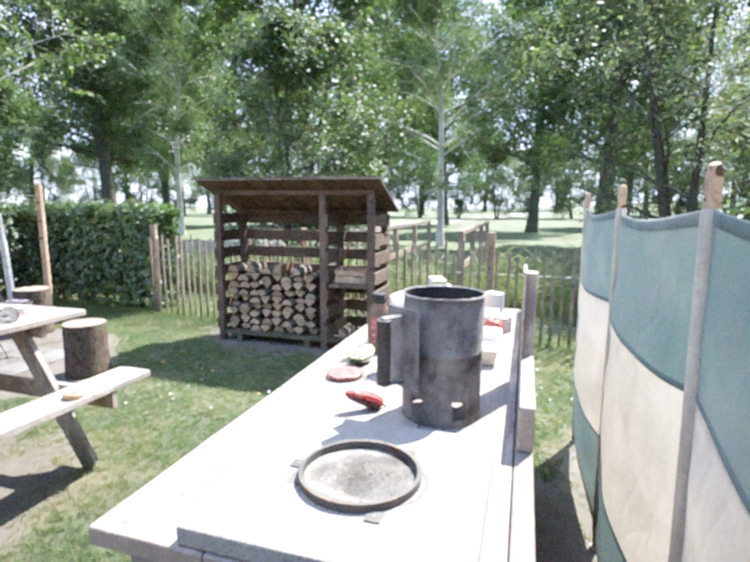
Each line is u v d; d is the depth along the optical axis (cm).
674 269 98.6
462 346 100.4
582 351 214.6
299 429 95.2
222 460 89.4
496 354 142.7
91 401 243.3
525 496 78.9
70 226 632.9
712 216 83.9
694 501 79.1
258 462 82.9
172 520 72.3
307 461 81.4
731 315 70.4
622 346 131.8
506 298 472.4
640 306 118.4
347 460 83.6
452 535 64.8
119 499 221.8
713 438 74.7
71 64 571.2
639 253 125.5
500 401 117.5
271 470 80.4
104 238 630.5
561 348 463.8
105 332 385.0
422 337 101.3
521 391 99.7
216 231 471.2
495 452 93.1
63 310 266.0
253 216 510.8
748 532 57.9
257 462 82.9
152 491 79.6
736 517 61.7
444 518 68.3
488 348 160.6
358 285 438.7
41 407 211.9
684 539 90.9
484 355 143.0
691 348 88.3
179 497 78.0
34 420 199.8
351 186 422.6
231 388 356.2
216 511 69.5
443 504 71.5
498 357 152.0
